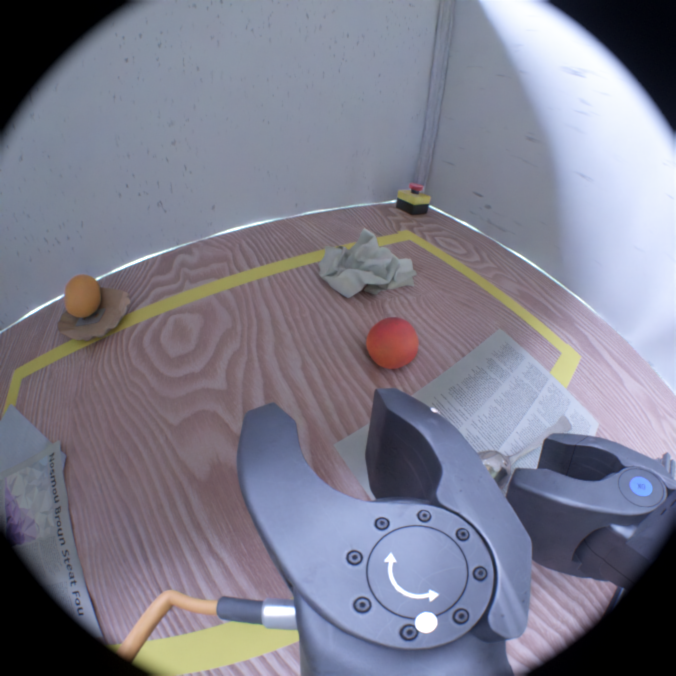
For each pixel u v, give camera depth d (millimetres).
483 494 63
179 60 220
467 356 293
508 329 334
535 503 115
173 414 217
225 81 293
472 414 237
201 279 376
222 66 268
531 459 197
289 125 415
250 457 81
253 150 421
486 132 457
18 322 275
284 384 254
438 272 428
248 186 470
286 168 481
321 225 537
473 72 378
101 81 168
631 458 90
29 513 94
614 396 245
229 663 71
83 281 264
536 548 108
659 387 250
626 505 65
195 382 246
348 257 387
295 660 81
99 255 358
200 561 129
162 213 396
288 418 106
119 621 68
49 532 93
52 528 98
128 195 334
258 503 62
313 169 519
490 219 566
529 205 460
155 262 415
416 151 625
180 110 287
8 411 158
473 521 55
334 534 54
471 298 381
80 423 186
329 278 364
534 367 284
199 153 364
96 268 367
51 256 286
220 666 67
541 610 89
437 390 257
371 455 143
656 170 170
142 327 295
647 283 270
